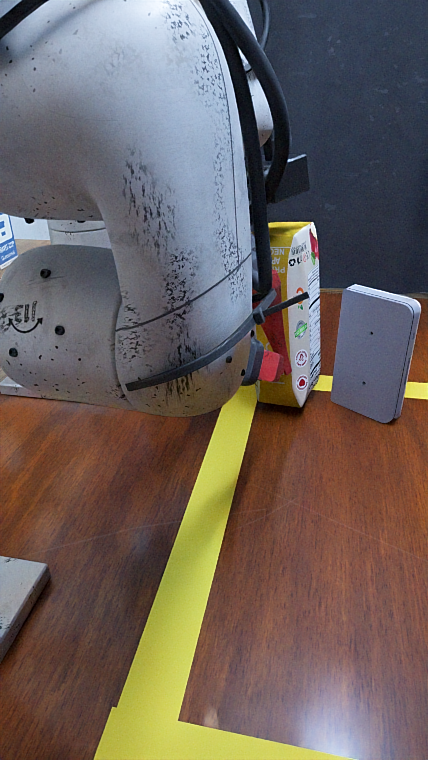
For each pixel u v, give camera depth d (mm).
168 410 230
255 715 310
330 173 850
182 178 174
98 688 325
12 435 564
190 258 186
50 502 472
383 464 510
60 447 543
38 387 238
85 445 546
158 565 408
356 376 572
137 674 332
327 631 356
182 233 180
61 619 368
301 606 373
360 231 888
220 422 578
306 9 740
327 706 313
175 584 392
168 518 452
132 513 458
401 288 909
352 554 414
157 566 407
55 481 497
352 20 745
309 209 878
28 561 394
